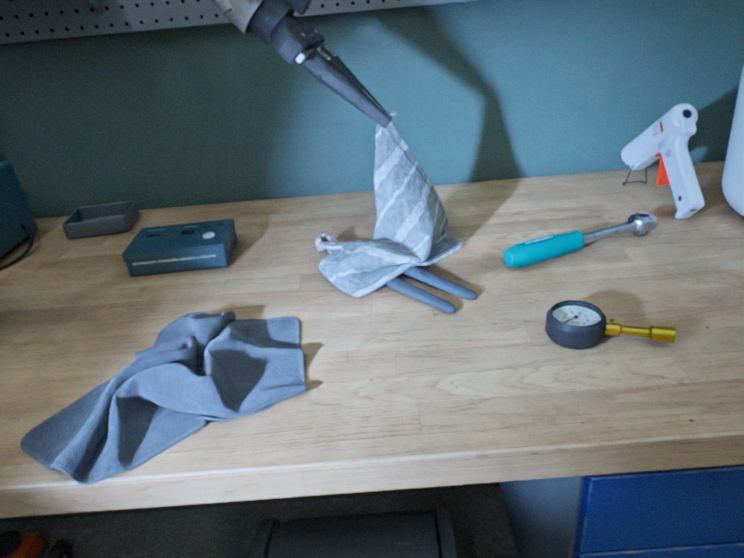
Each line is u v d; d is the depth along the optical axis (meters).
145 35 0.956
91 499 0.497
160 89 0.999
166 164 1.065
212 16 0.923
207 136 1.041
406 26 0.957
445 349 0.613
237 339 0.621
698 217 0.861
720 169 1.038
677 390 0.526
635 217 0.801
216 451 0.505
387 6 0.921
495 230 0.879
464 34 0.965
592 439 0.481
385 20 0.952
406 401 0.544
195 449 0.509
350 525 0.887
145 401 0.561
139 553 1.423
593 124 1.045
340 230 0.929
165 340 0.671
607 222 0.871
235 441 0.514
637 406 0.512
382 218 0.777
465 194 1.030
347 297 0.731
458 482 0.496
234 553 1.401
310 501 1.523
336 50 0.974
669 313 0.639
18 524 1.535
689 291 0.677
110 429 0.509
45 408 0.579
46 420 0.556
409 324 0.663
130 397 0.545
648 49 0.983
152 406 0.564
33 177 1.072
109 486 0.489
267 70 0.987
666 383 0.536
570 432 0.491
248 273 0.816
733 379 0.533
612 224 0.863
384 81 1.000
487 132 1.048
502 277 0.745
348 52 0.976
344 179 1.087
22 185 1.080
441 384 0.562
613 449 0.480
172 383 0.532
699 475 0.556
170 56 0.973
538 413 0.514
